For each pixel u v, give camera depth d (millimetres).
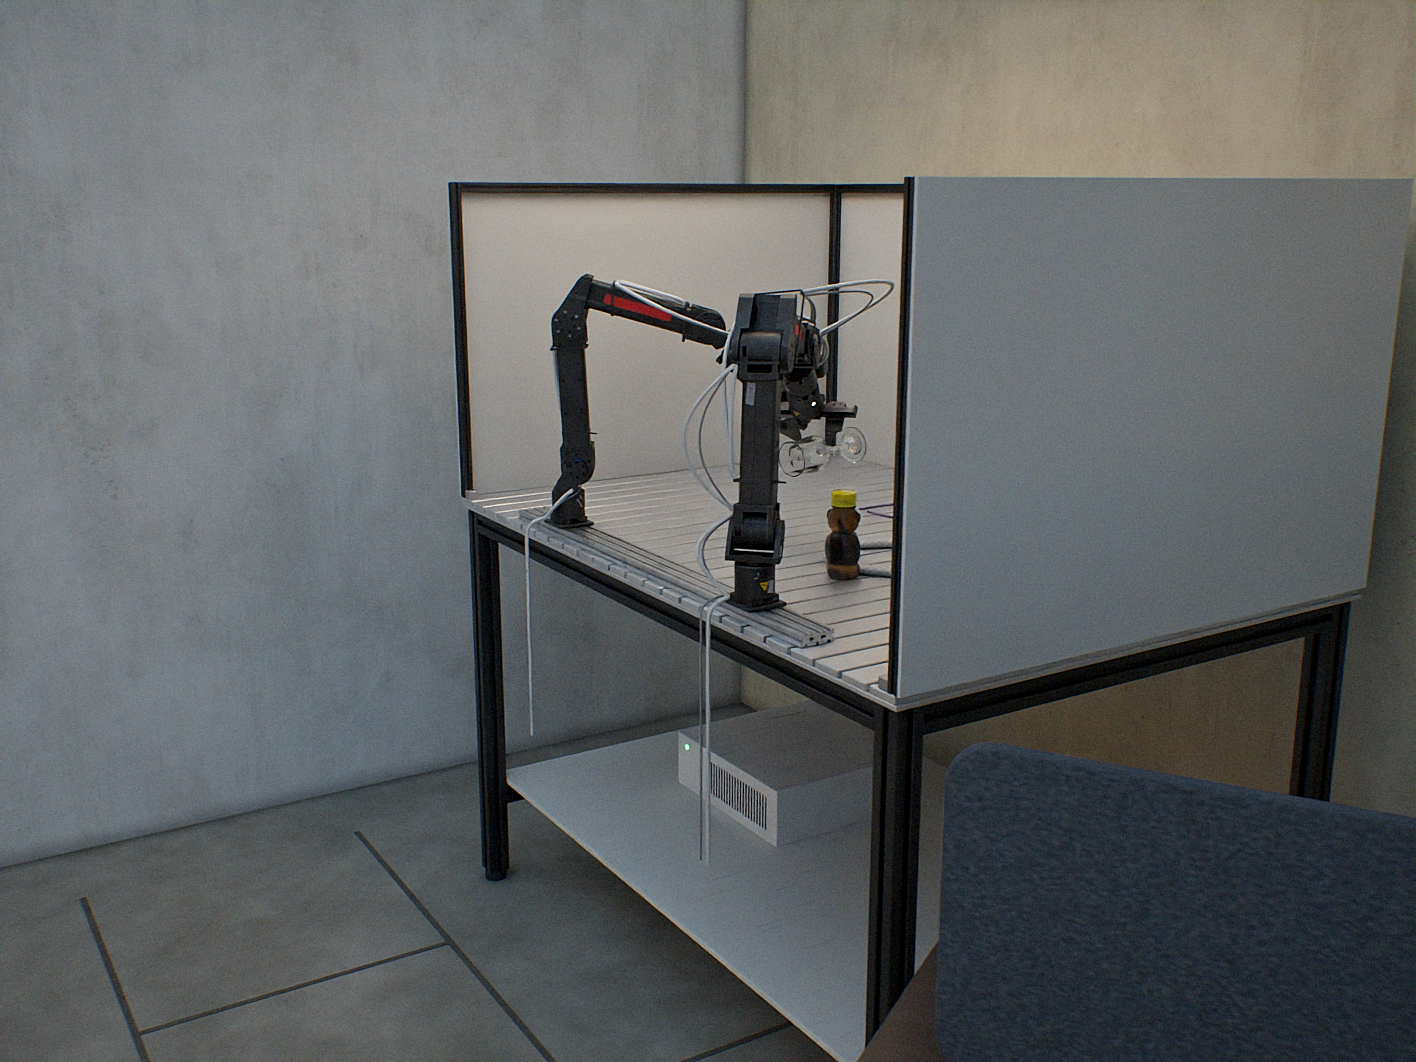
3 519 3040
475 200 2832
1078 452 1856
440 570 3602
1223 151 2544
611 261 3022
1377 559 2384
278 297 3253
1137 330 1870
